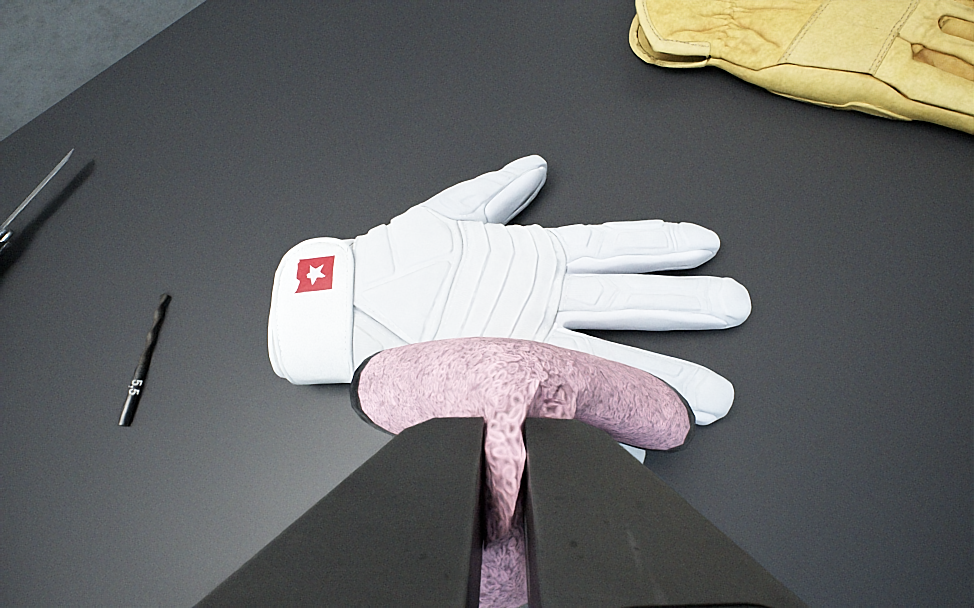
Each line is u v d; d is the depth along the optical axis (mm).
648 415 142
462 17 374
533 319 226
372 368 155
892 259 245
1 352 310
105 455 269
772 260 254
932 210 252
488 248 239
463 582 53
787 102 294
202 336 291
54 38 426
